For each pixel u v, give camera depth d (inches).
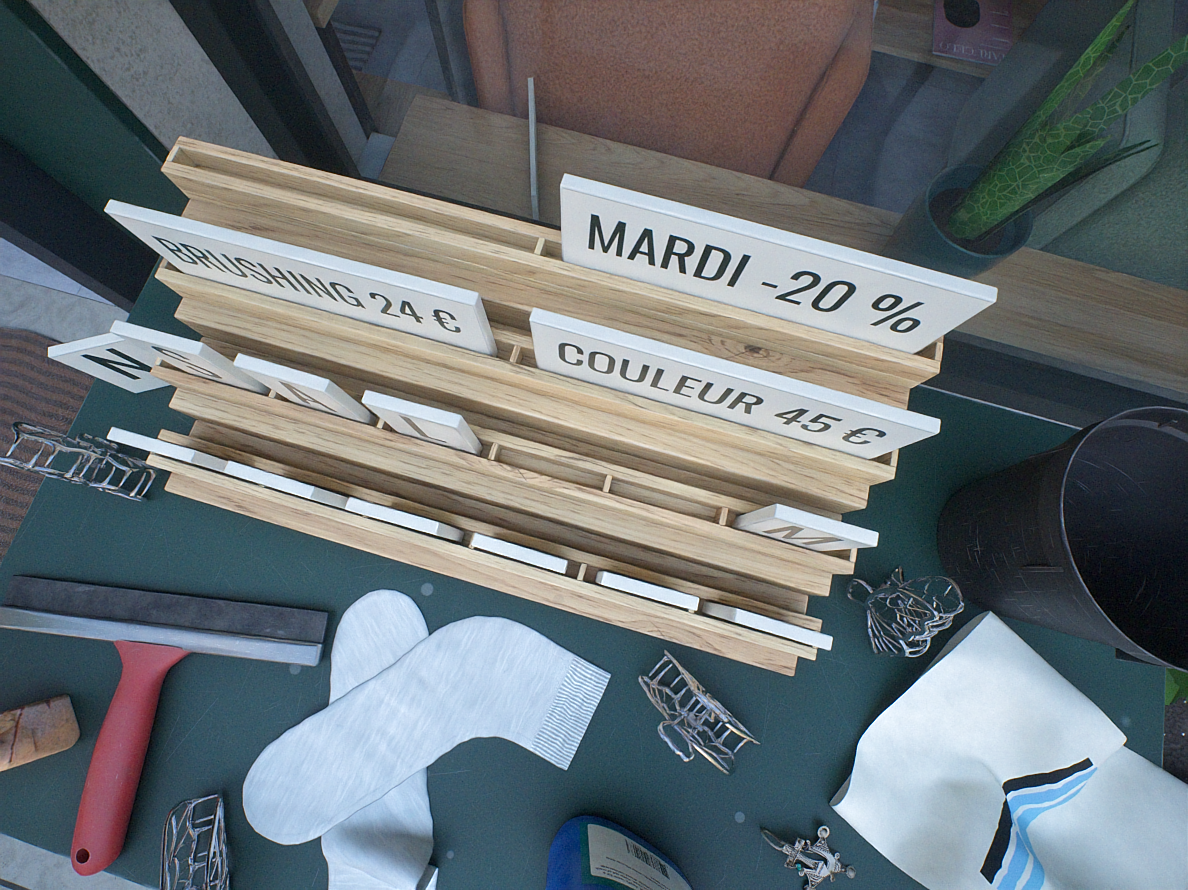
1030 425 16.71
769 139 33.18
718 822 14.00
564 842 12.71
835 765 14.36
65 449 13.55
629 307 12.71
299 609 14.76
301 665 14.74
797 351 12.48
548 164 33.43
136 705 13.70
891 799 14.05
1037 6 53.06
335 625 15.00
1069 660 15.07
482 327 11.60
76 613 14.69
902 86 57.09
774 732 14.53
